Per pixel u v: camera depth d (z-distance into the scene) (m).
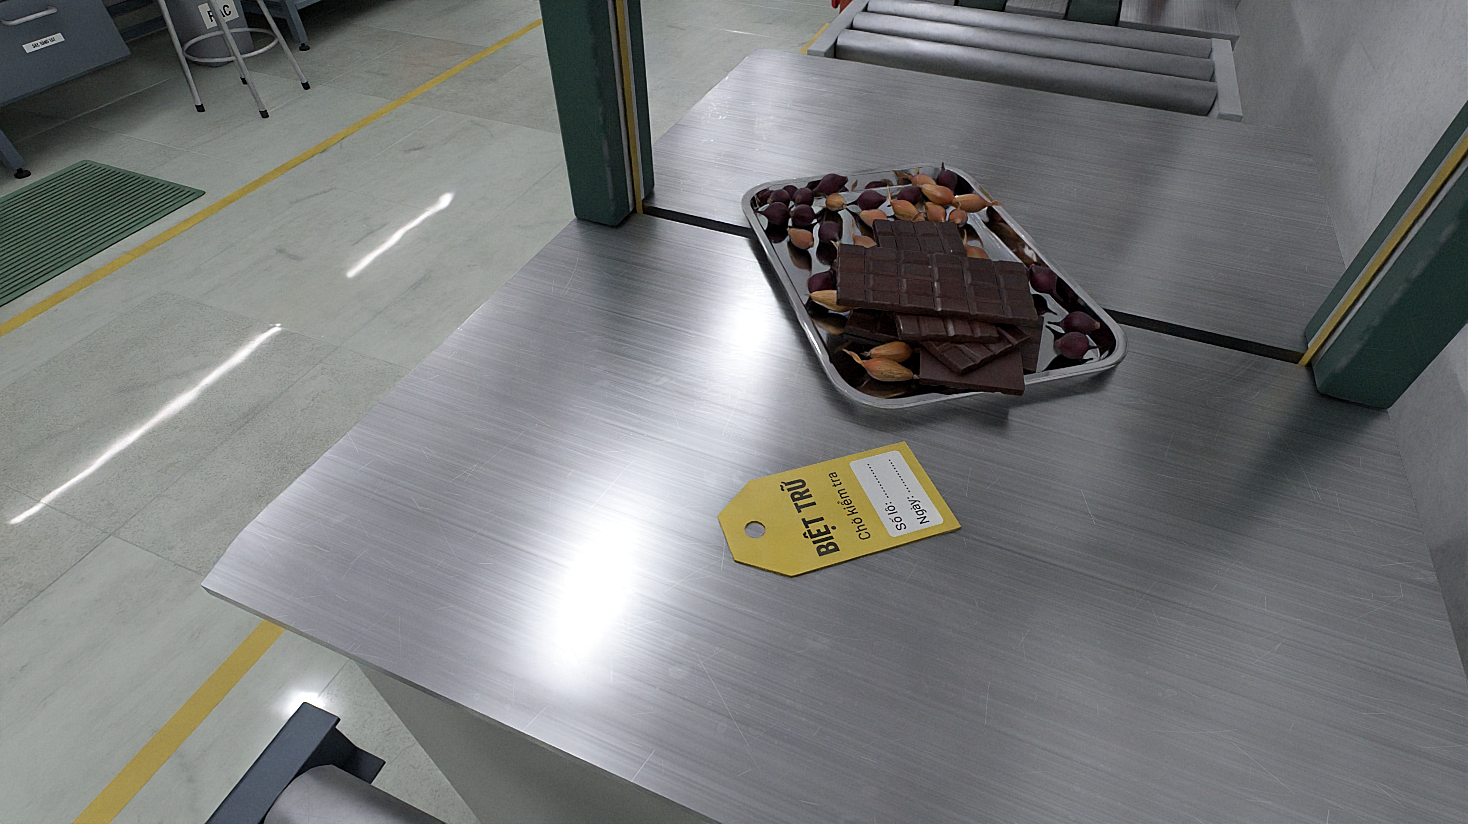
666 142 0.875
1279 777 0.381
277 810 0.378
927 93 0.978
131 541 1.405
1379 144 1.077
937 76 1.029
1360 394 0.565
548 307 0.652
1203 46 1.124
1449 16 0.989
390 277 2.007
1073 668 0.421
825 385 0.584
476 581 0.458
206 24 2.910
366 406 1.662
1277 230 0.747
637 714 0.403
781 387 0.582
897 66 1.137
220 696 1.197
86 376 1.725
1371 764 0.385
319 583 0.459
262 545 0.476
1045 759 0.386
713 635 0.434
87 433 1.599
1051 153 0.861
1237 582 0.461
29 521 1.436
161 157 2.476
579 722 0.403
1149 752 0.389
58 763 1.124
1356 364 0.551
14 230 2.143
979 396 0.576
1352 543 0.482
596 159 0.693
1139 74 1.033
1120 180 0.817
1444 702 0.409
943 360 0.564
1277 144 0.881
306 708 0.421
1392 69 1.106
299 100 2.799
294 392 1.692
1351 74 1.248
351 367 1.752
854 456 0.529
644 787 0.384
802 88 0.987
